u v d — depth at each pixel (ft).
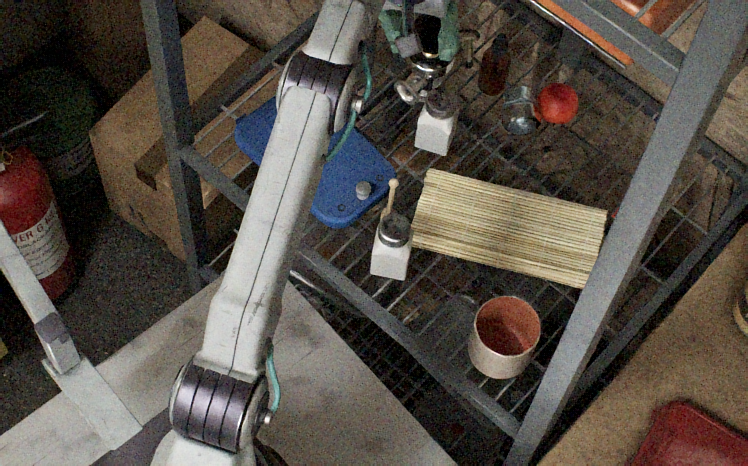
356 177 5.487
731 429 4.882
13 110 8.301
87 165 8.503
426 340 6.425
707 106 2.839
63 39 8.982
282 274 3.783
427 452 4.980
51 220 7.509
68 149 8.188
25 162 7.184
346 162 5.520
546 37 5.998
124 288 8.336
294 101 3.749
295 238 3.815
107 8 8.035
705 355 5.079
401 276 5.286
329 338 5.190
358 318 6.500
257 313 3.678
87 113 8.314
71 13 8.304
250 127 5.582
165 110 5.341
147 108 7.841
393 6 4.652
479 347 4.960
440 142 5.528
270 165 3.735
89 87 8.406
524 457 5.124
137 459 4.186
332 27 3.836
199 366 3.746
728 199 5.960
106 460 4.179
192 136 5.586
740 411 4.971
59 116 8.294
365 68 3.876
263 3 7.992
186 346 5.144
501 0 6.053
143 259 8.442
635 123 6.085
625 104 6.039
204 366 3.749
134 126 7.775
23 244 7.445
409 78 5.563
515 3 6.044
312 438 4.985
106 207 8.614
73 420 4.971
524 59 6.386
